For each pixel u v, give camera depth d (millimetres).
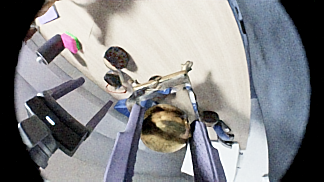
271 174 118
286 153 81
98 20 178
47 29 239
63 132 100
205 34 145
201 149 77
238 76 184
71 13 167
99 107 553
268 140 183
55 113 106
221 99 267
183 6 120
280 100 125
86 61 352
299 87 62
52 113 101
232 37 130
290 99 89
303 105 56
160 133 80
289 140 81
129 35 196
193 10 120
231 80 200
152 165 751
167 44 188
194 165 77
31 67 253
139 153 691
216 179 52
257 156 623
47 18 175
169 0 118
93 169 383
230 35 129
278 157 106
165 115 87
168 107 100
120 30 190
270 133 172
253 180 504
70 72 434
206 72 211
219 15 112
